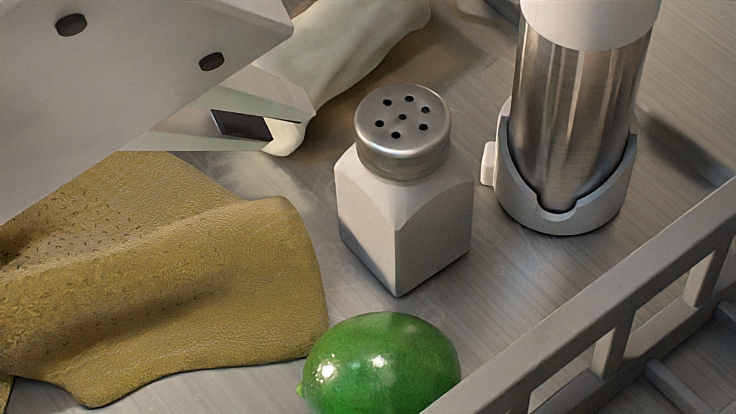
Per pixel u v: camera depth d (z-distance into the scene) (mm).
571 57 486
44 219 575
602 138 528
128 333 548
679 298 532
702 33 634
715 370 535
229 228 544
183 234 536
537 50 495
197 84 299
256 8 282
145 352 545
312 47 589
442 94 633
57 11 234
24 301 509
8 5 225
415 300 560
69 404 534
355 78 611
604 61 486
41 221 573
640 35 482
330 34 597
